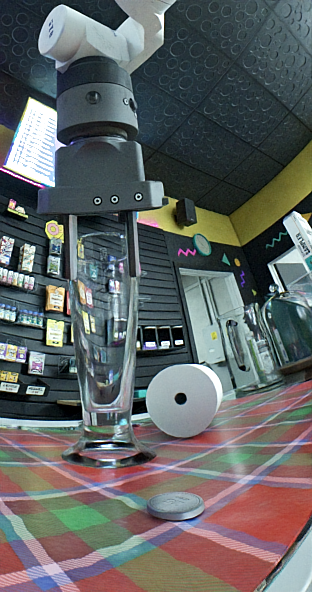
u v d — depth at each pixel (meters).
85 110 0.247
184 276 3.180
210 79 2.298
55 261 1.555
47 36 0.317
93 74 0.268
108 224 2.148
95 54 0.298
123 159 0.230
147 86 2.343
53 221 1.902
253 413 0.092
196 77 2.292
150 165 2.750
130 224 0.202
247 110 2.431
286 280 1.979
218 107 2.421
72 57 0.306
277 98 2.357
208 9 2.033
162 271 1.905
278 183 2.773
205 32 2.116
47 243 1.705
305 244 0.588
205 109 2.438
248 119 2.478
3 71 2.330
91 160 0.235
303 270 2.233
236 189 2.965
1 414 0.592
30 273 1.435
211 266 2.183
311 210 2.121
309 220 2.072
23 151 1.936
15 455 0.063
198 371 0.127
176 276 1.918
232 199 3.064
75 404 0.660
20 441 0.085
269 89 2.319
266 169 2.814
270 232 2.461
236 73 2.262
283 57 2.170
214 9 2.034
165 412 0.104
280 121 2.490
